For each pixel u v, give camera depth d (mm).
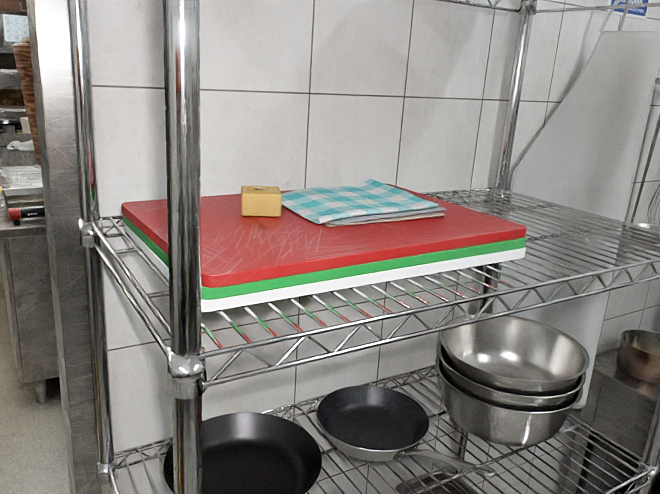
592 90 1253
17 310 2563
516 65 1140
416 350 1266
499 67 1154
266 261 561
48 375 2718
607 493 920
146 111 824
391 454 937
